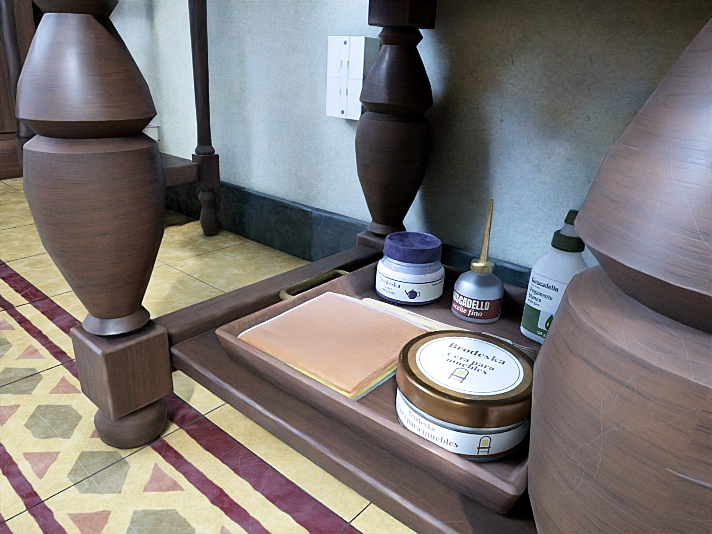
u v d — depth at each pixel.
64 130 0.342
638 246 0.121
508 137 0.645
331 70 0.755
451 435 0.334
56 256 0.378
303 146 0.883
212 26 0.955
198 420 0.509
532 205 0.648
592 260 0.617
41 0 0.328
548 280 0.470
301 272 0.615
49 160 0.345
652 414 0.123
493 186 0.676
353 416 0.358
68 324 0.673
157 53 1.094
